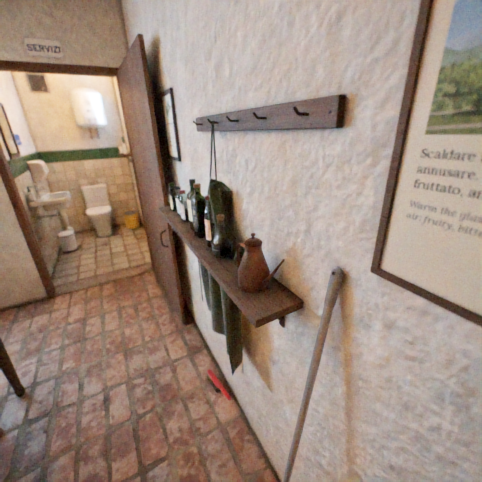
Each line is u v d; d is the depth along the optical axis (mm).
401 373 517
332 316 665
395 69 409
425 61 365
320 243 647
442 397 453
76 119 3783
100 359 1972
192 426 1503
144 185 2391
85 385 1770
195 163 1376
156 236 2438
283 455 1149
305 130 611
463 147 347
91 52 2264
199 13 968
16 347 2110
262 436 1345
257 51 708
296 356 867
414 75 375
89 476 1297
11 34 2003
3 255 2431
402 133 407
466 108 336
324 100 518
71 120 4020
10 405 1655
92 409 1613
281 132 691
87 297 2726
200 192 1405
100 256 3627
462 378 417
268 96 707
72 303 2637
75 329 2283
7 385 1789
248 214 959
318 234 647
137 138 2172
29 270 2572
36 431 1504
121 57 2376
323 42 516
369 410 618
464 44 325
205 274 1439
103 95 4112
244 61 773
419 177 404
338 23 479
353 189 527
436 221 395
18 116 3407
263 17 658
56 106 3881
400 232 449
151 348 2053
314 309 726
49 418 1573
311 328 758
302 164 645
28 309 2568
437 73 355
